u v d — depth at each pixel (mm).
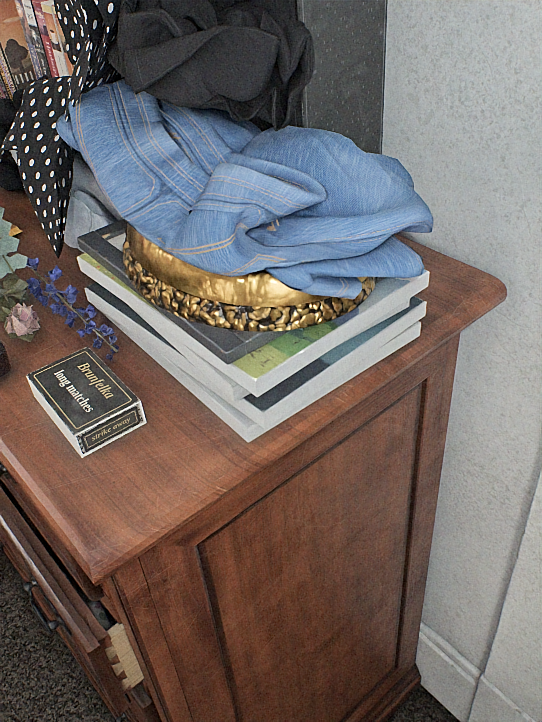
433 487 873
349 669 991
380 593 934
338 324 505
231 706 769
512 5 539
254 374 467
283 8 515
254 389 468
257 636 742
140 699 759
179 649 636
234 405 510
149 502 468
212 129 521
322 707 988
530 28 537
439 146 658
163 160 501
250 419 501
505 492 823
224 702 752
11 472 513
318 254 415
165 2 469
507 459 792
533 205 609
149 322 573
